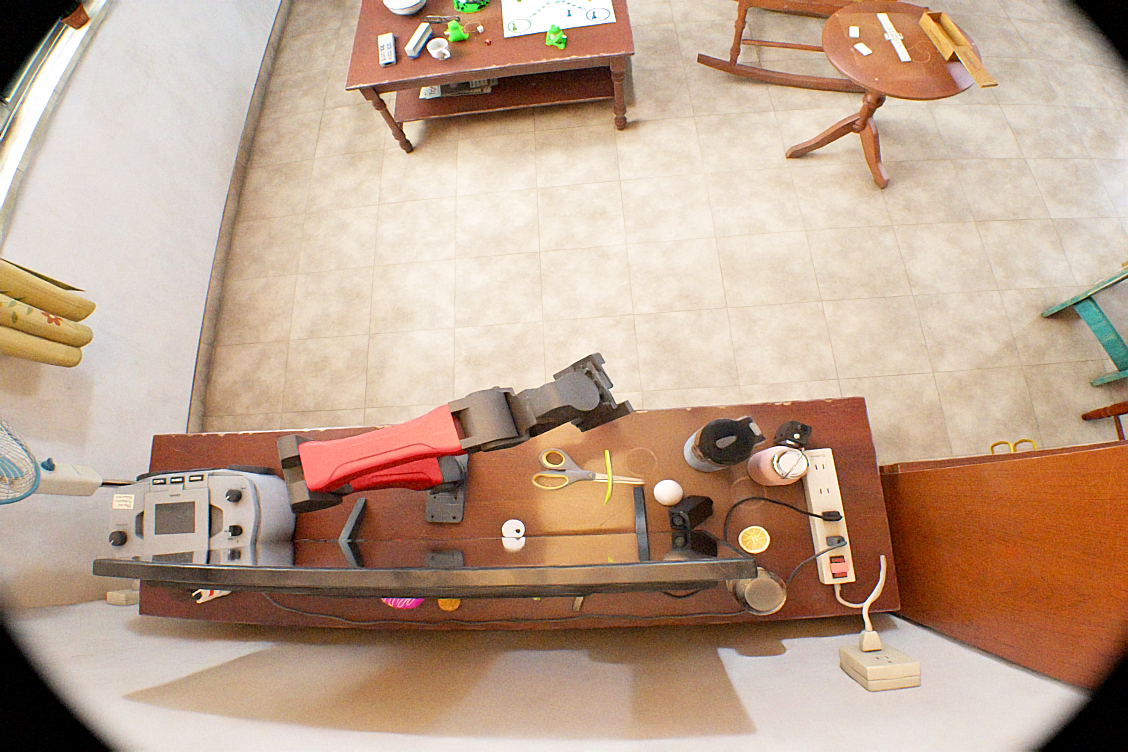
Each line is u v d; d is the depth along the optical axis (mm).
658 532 893
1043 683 560
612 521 992
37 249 1295
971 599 746
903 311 1759
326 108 2292
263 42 2361
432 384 1849
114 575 565
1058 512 569
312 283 2021
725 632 1019
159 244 1754
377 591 580
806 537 949
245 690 727
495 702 702
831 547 837
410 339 1908
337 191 2140
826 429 1002
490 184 2072
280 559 632
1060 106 1942
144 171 1687
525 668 855
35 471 939
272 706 669
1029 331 1692
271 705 673
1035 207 1821
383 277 1996
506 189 2057
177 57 1816
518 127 2143
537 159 2085
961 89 1362
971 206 1847
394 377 1871
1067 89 1965
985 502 715
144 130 1681
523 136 2126
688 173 1998
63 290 1180
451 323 1911
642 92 2136
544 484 1025
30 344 1091
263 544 877
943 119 1969
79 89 1397
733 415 1028
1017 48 2050
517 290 1924
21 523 1174
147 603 1026
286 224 2119
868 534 938
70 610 1180
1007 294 1737
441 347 1887
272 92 2368
